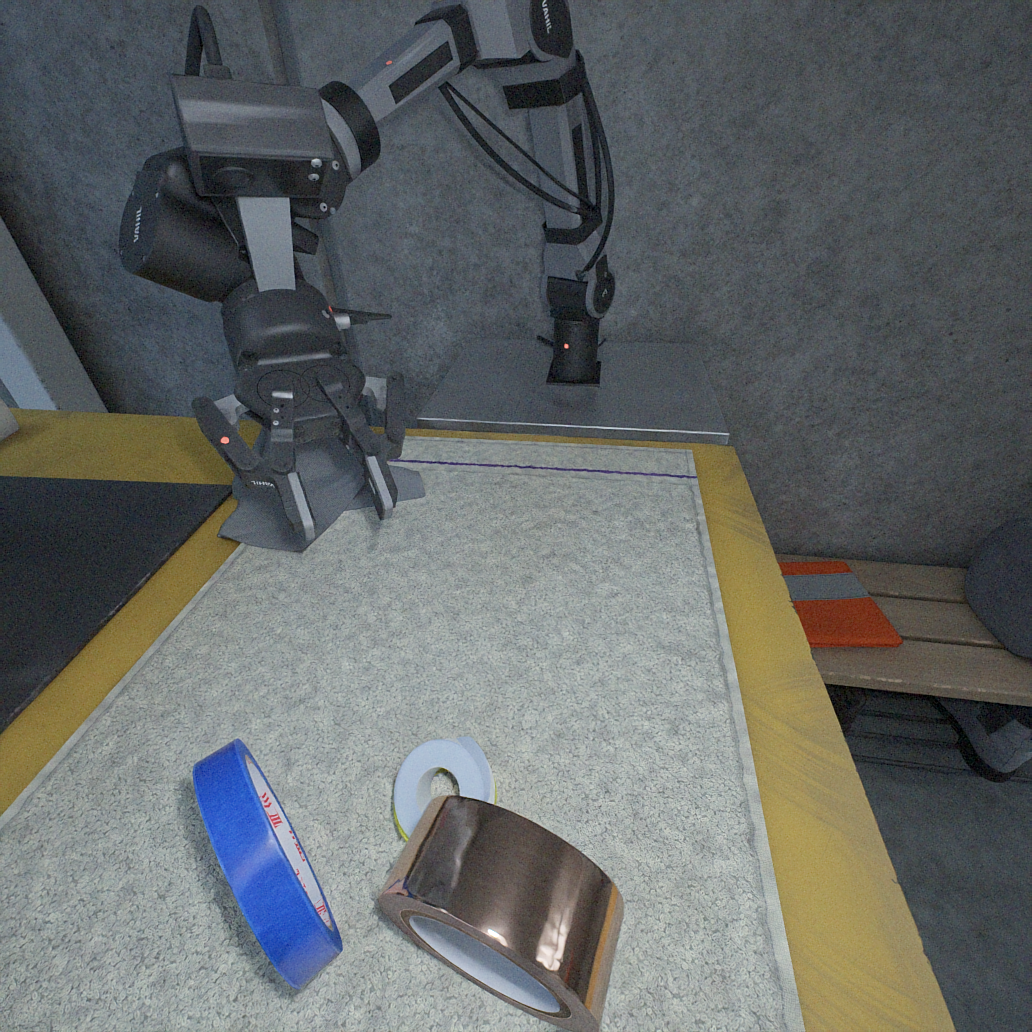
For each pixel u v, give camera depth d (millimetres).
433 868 179
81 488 545
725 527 470
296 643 370
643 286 832
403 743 306
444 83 451
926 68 633
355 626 381
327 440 590
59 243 947
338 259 891
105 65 768
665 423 633
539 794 281
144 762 302
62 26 748
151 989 220
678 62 665
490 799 261
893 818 1070
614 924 184
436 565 433
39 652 369
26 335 965
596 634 369
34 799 286
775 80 661
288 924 177
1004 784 1118
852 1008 212
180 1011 214
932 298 778
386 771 293
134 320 1018
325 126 257
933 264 752
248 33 718
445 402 701
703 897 241
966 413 870
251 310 325
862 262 764
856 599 959
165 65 756
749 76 663
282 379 324
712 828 265
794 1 617
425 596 404
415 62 384
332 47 713
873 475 965
